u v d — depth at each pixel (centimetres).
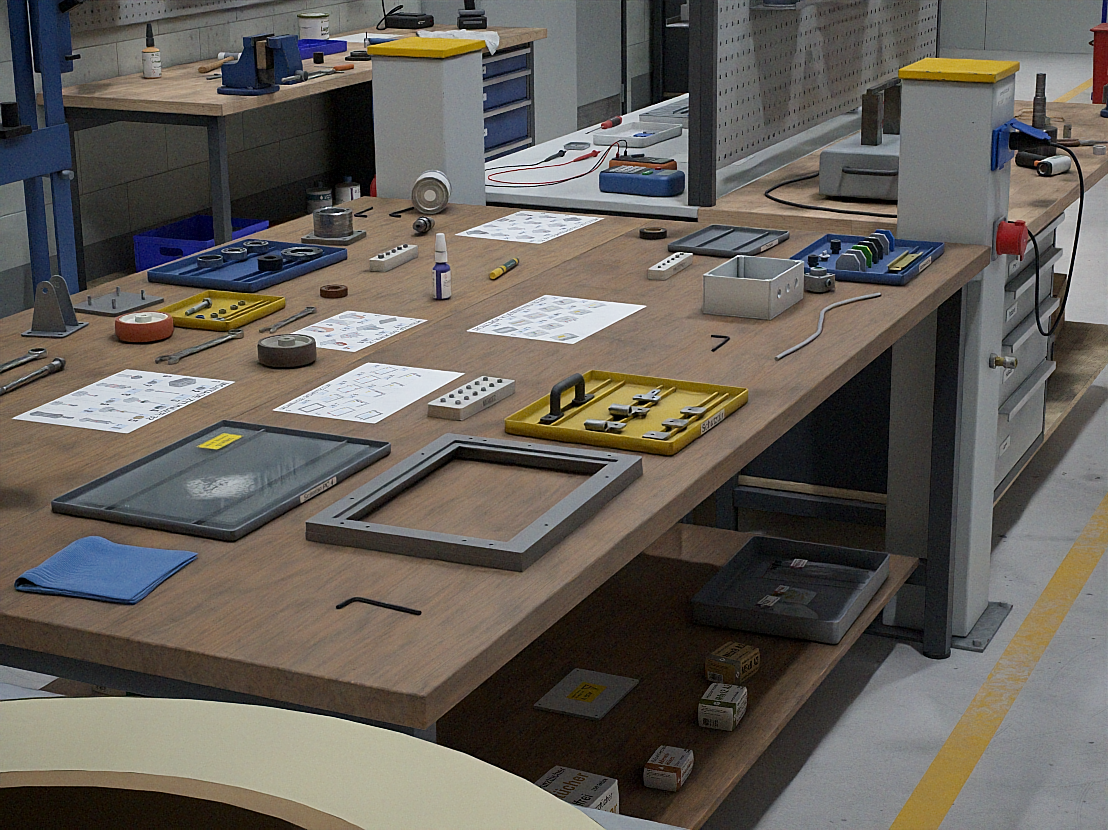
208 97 659.7
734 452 286.6
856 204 469.9
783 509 484.8
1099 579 479.2
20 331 357.2
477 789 17.7
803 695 365.6
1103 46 1065.1
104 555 247.4
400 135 471.9
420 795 17.5
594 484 264.8
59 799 17.8
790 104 512.2
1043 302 494.7
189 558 245.8
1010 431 477.0
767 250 413.5
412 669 214.8
